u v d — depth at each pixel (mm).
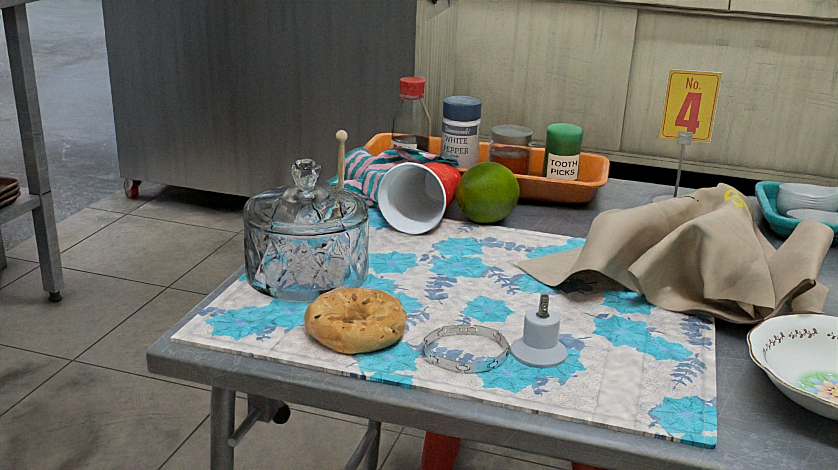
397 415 706
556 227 1036
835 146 2937
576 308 843
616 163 3518
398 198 1025
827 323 769
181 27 2657
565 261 931
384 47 2491
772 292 807
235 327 788
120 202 2965
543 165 1119
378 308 775
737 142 3027
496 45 3137
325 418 1894
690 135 1071
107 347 2125
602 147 3157
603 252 828
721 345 798
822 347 764
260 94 2662
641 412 690
